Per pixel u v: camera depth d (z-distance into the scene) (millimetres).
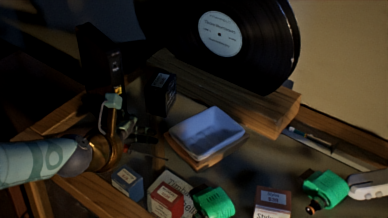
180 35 897
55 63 1520
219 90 850
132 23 1128
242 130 761
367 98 794
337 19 755
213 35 834
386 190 696
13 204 1028
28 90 1154
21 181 470
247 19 760
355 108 820
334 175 697
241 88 854
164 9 888
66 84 1171
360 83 787
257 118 804
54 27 1401
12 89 1159
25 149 474
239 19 772
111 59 738
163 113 855
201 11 822
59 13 1339
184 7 846
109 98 584
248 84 842
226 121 790
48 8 1366
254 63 803
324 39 789
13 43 1659
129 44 1182
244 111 817
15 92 1148
